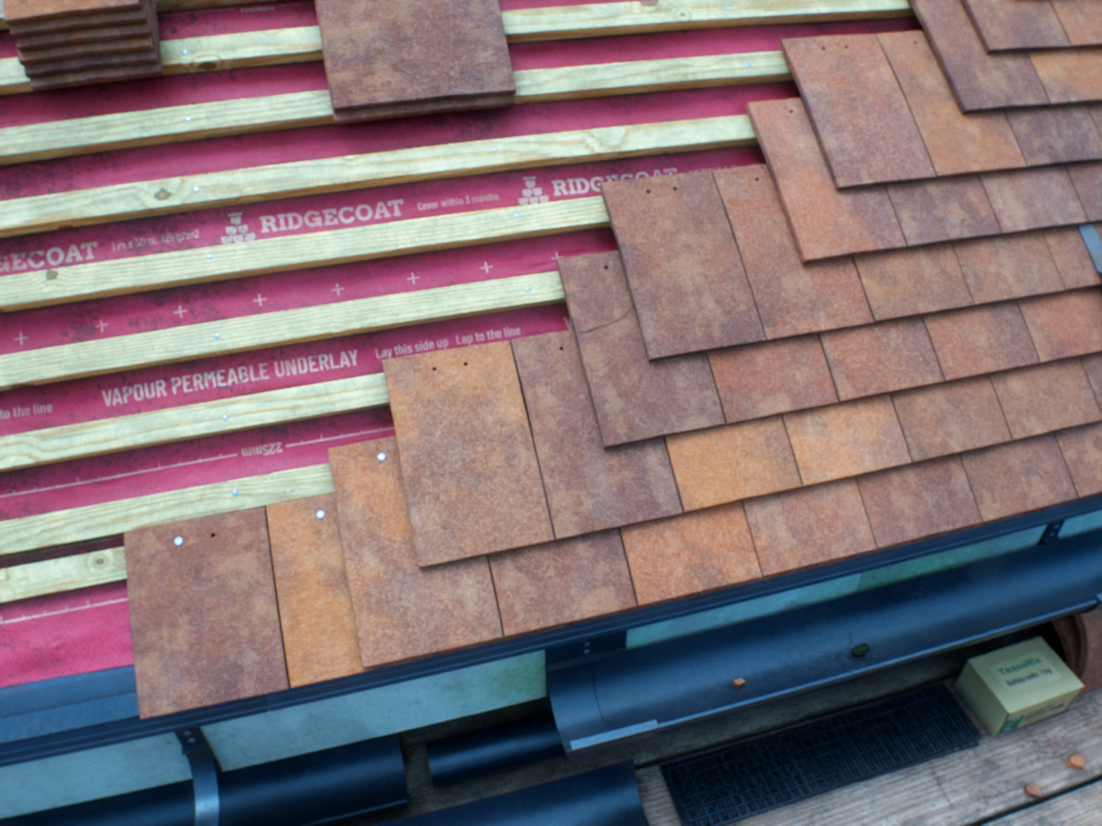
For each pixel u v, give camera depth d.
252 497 0.970
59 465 0.968
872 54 1.219
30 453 0.933
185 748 0.955
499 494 0.980
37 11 0.954
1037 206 1.190
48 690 0.898
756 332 1.072
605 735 0.969
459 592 0.951
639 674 1.087
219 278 1.023
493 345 1.044
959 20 1.249
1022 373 1.141
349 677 0.960
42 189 1.022
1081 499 1.124
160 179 1.042
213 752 0.987
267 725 0.982
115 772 0.962
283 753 1.026
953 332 1.129
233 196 1.028
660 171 1.172
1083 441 1.137
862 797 1.178
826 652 1.130
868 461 1.064
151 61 1.022
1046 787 1.178
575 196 1.140
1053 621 1.300
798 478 1.044
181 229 1.035
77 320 1.001
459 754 1.178
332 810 1.170
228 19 1.096
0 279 0.960
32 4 0.954
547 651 1.032
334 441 1.022
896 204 1.151
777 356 1.078
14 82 1.004
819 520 1.041
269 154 1.074
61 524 0.926
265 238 1.052
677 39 1.214
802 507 1.043
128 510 0.942
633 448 1.024
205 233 1.039
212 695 0.890
